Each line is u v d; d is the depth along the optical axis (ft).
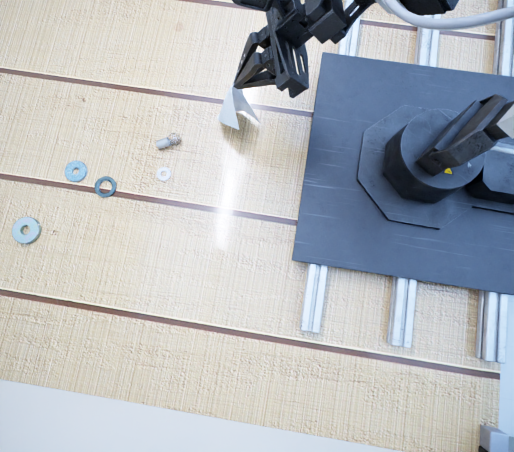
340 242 1.882
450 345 1.901
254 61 1.491
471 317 1.924
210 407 1.865
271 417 1.853
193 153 2.103
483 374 1.874
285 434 1.787
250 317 1.940
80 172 2.072
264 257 1.994
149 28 2.248
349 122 1.995
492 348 1.801
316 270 1.896
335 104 2.014
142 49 2.224
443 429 1.832
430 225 1.861
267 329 1.928
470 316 1.925
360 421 1.844
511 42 2.104
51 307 1.964
